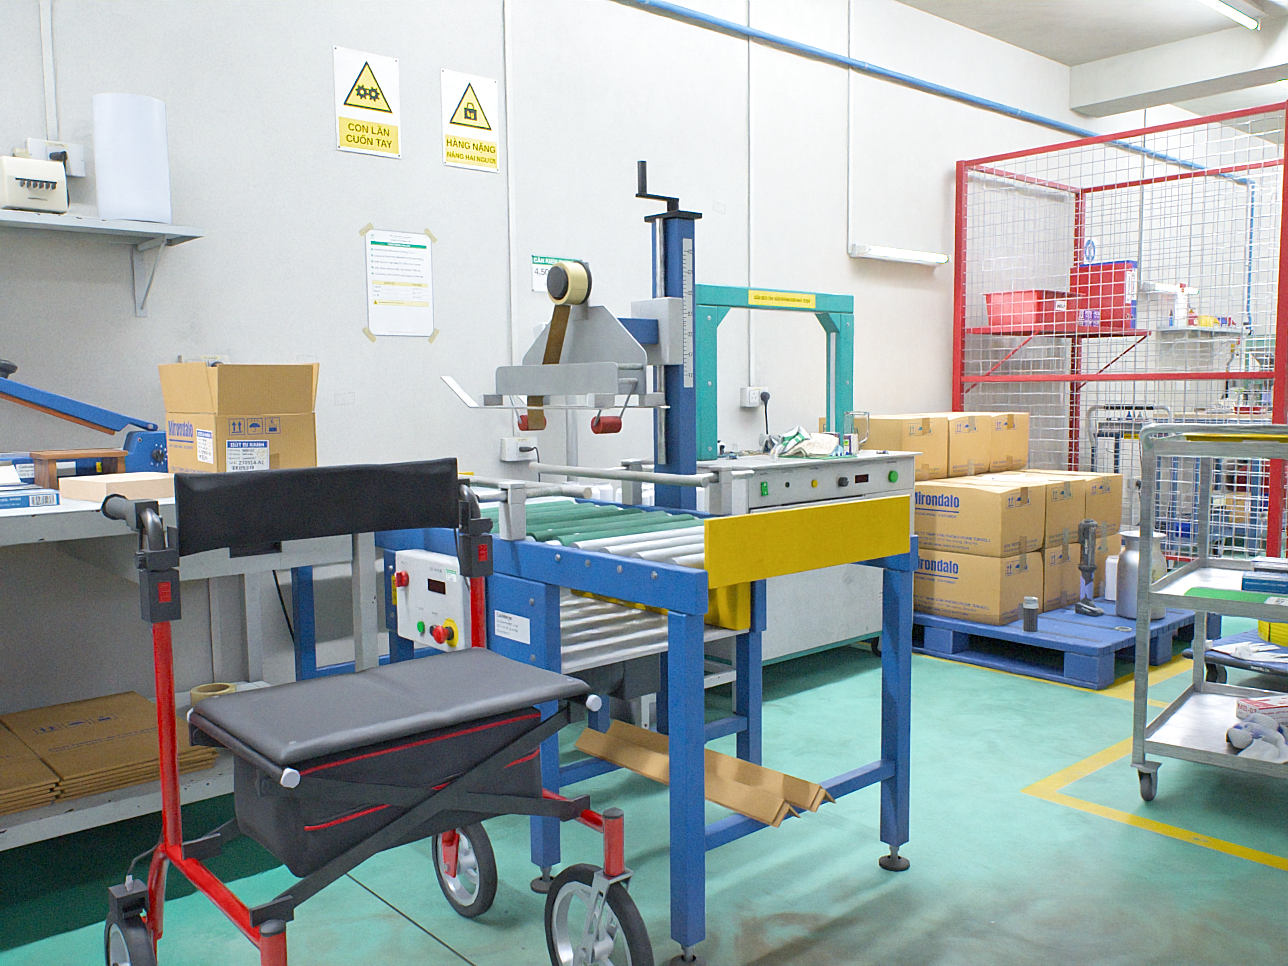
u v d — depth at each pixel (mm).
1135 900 2085
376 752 1459
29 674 2602
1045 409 5686
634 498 2773
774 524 1876
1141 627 2520
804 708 3348
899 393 4833
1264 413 6184
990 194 5103
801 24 4252
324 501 1717
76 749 2218
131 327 2703
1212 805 2547
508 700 1519
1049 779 2726
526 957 1900
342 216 3050
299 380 2335
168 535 1553
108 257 2658
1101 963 1860
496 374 2622
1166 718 2775
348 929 2006
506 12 3347
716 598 2489
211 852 1539
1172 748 2502
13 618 2572
